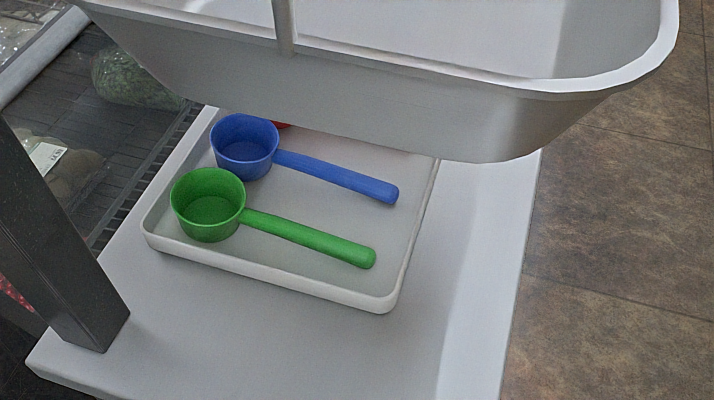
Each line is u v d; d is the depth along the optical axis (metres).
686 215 1.636
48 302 0.398
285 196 0.553
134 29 0.248
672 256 1.552
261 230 0.503
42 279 0.368
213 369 0.451
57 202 0.363
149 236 0.496
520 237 0.526
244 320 0.476
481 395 0.437
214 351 0.460
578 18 0.336
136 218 0.541
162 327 0.473
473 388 0.440
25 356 0.636
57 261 0.376
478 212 0.543
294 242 0.500
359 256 0.489
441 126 0.246
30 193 0.339
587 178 1.722
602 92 0.201
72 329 0.430
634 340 1.405
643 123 1.864
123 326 0.473
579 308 1.459
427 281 0.498
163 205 0.531
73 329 0.429
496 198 0.554
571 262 1.543
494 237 0.526
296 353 0.458
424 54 0.326
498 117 0.227
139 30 0.248
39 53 0.688
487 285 0.495
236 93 0.275
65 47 0.718
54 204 0.360
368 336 0.467
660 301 1.470
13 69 0.668
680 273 1.520
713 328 1.423
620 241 1.583
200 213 0.529
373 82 0.230
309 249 0.515
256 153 0.579
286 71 0.242
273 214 0.539
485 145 0.252
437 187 0.562
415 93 0.228
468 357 0.456
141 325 0.474
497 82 0.202
